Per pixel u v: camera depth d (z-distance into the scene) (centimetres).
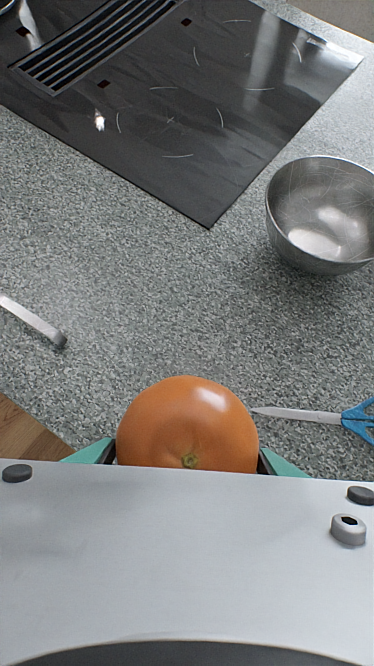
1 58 62.3
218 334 45.1
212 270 49.0
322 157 48.7
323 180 51.1
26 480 7.9
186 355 43.6
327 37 73.3
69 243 48.9
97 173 54.4
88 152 55.5
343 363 44.8
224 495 7.9
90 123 58.1
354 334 46.6
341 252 50.9
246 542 6.3
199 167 56.0
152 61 65.9
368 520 7.3
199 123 60.1
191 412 14.4
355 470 39.7
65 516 6.6
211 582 5.3
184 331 44.9
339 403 42.7
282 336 45.7
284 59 69.2
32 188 52.3
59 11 68.5
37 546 5.8
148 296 46.6
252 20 73.2
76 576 5.2
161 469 8.9
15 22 65.9
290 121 62.0
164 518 6.8
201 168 55.9
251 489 8.2
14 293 45.3
